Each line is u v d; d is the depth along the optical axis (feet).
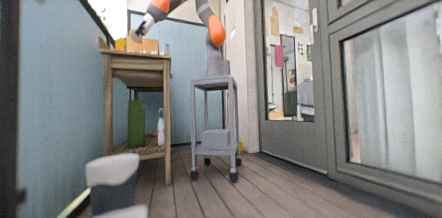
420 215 2.405
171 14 8.423
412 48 2.958
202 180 4.064
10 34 1.562
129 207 2.486
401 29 3.224
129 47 5.522
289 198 3.039
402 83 3.201
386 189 2.861
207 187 3.661
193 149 4.093
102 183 2.237
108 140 3.434
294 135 4.897
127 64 3.673
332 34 3.746
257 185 3.644
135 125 3.953
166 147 3.894
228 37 8.435
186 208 2.871
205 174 4.464
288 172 4.328
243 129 6.979
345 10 3.470
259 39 6.609
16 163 1.602
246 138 6.733
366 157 3.629
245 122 6.795
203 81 4.095
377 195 2.984
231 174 3.869
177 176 4.415
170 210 2.833
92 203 2.281
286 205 2.818
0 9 1.538
